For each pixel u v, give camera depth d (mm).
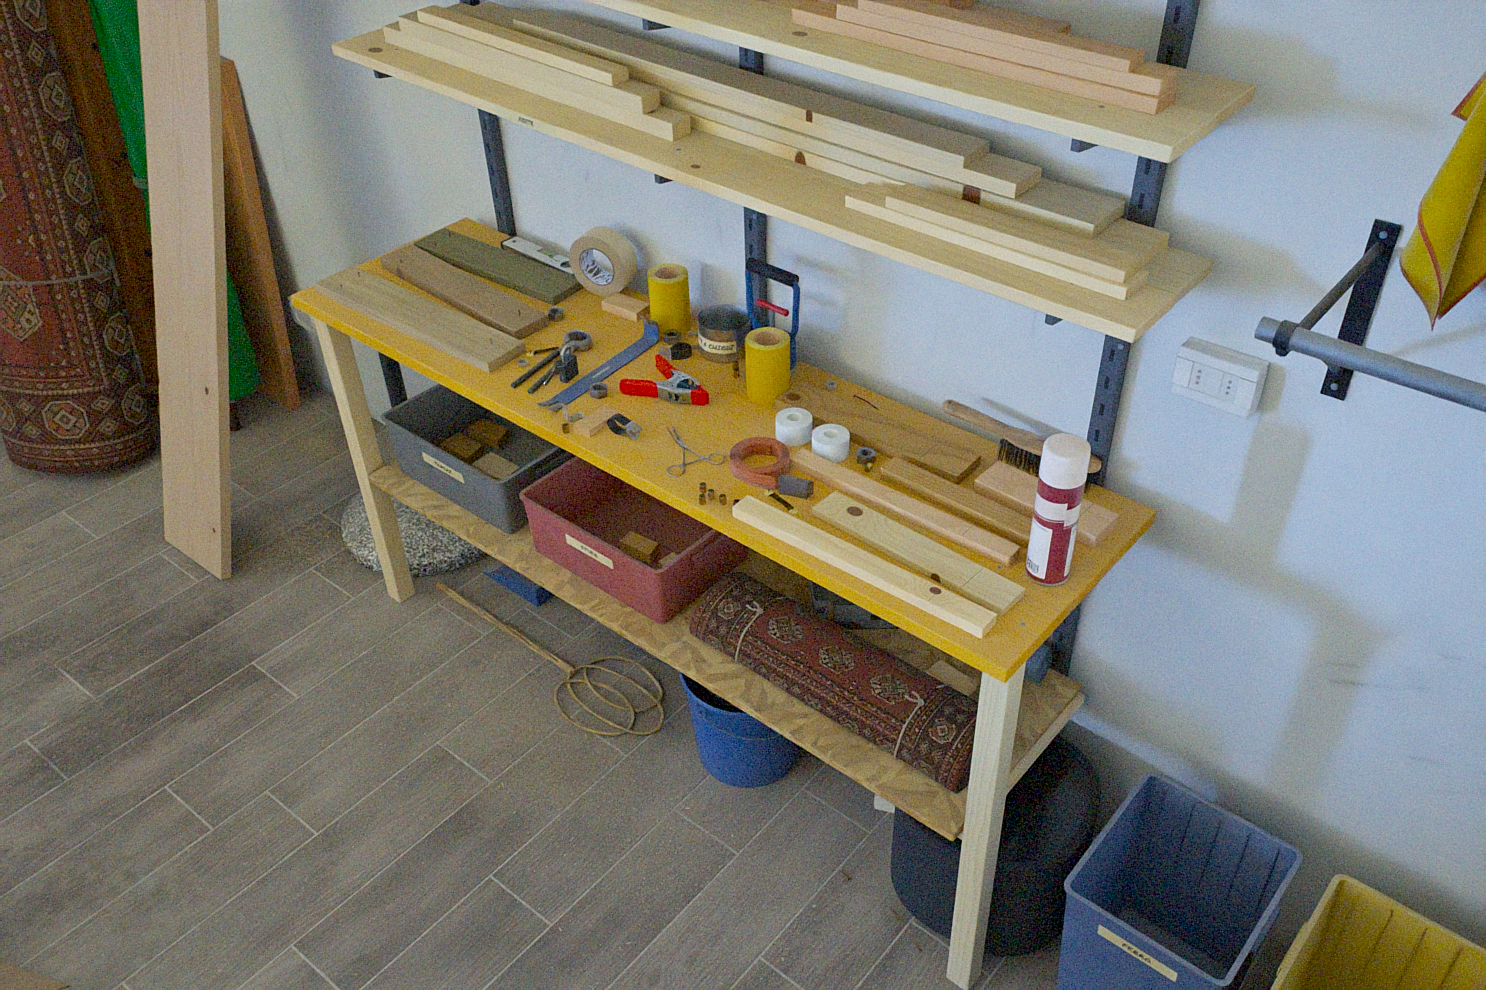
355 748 2792
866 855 2554
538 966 2381
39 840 2628
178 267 2963
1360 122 1606
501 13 2422
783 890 2495
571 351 2359
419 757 2768
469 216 2943
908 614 1874
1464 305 1634
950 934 2350
